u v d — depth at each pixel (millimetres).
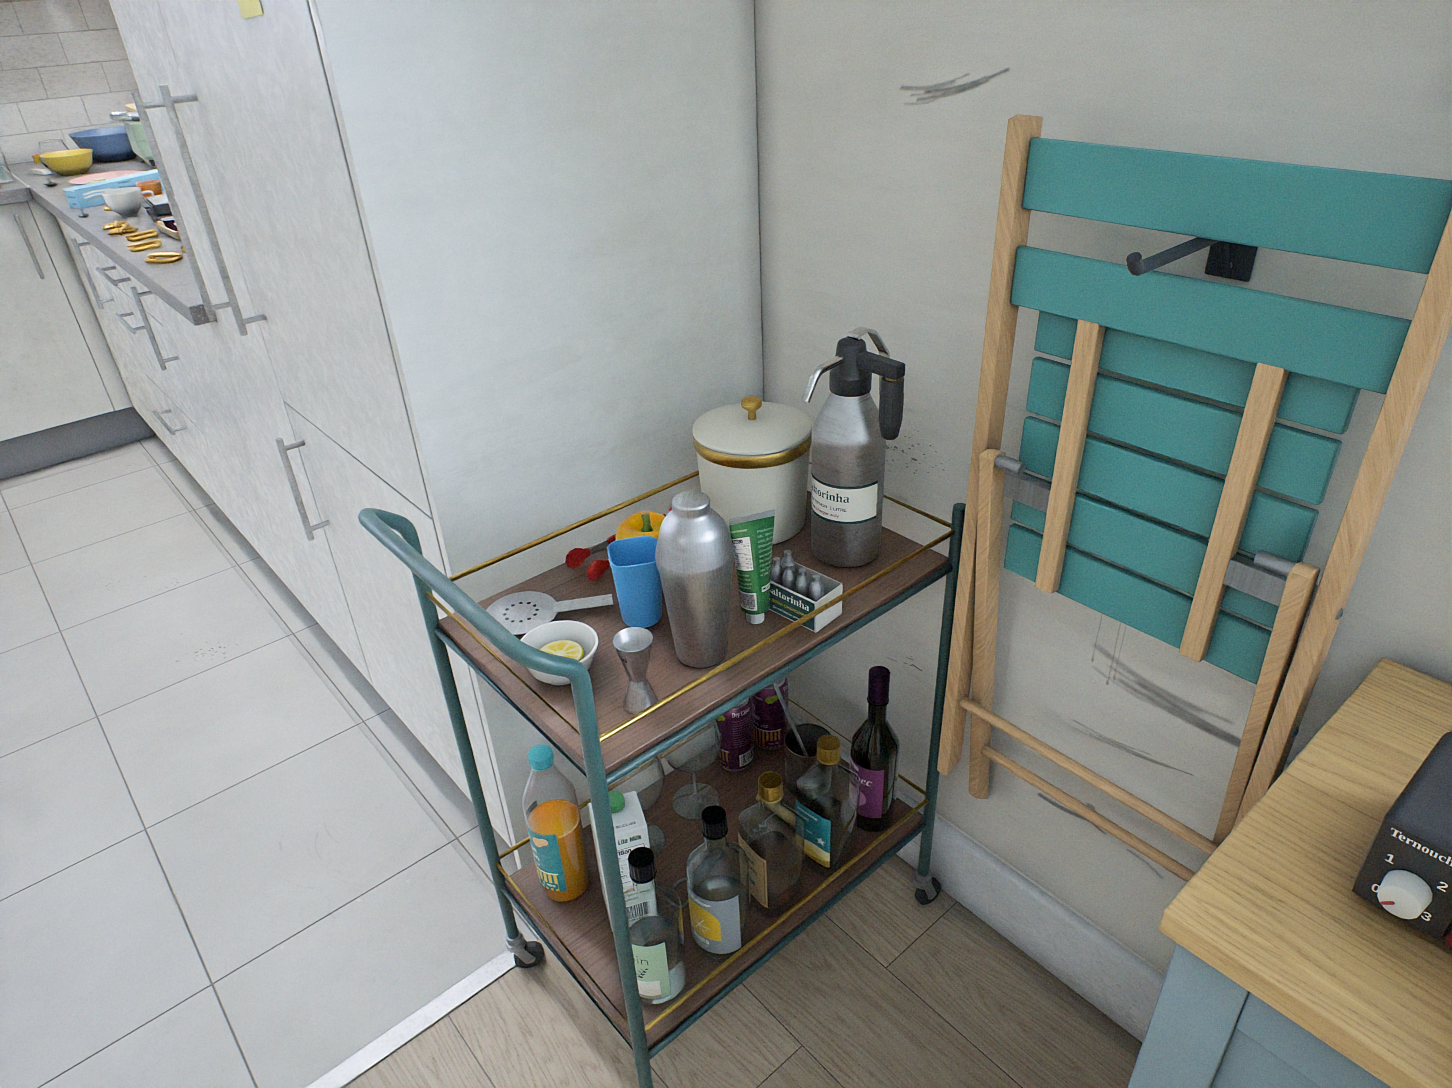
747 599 1127
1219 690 1107
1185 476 960
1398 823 646
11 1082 1442
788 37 1228
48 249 3039
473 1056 1444
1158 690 1172
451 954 1596
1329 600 868
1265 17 821
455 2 1003
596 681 1074
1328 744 832
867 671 1614
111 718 2154
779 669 1089
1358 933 674
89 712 2175
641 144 1216
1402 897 642
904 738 1606
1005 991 1496
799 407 1489
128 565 2724
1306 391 842
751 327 1467
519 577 1353
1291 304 811
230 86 1207
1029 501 1103
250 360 1701
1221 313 858
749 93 1297
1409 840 643
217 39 1177
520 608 1184
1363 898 698
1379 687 891
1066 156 914
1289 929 679
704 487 1296
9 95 3264
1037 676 1318
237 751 2043
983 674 1286
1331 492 928
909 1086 1377
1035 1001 1479
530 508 1319
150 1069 1450
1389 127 784
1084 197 915
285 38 1010
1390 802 774
